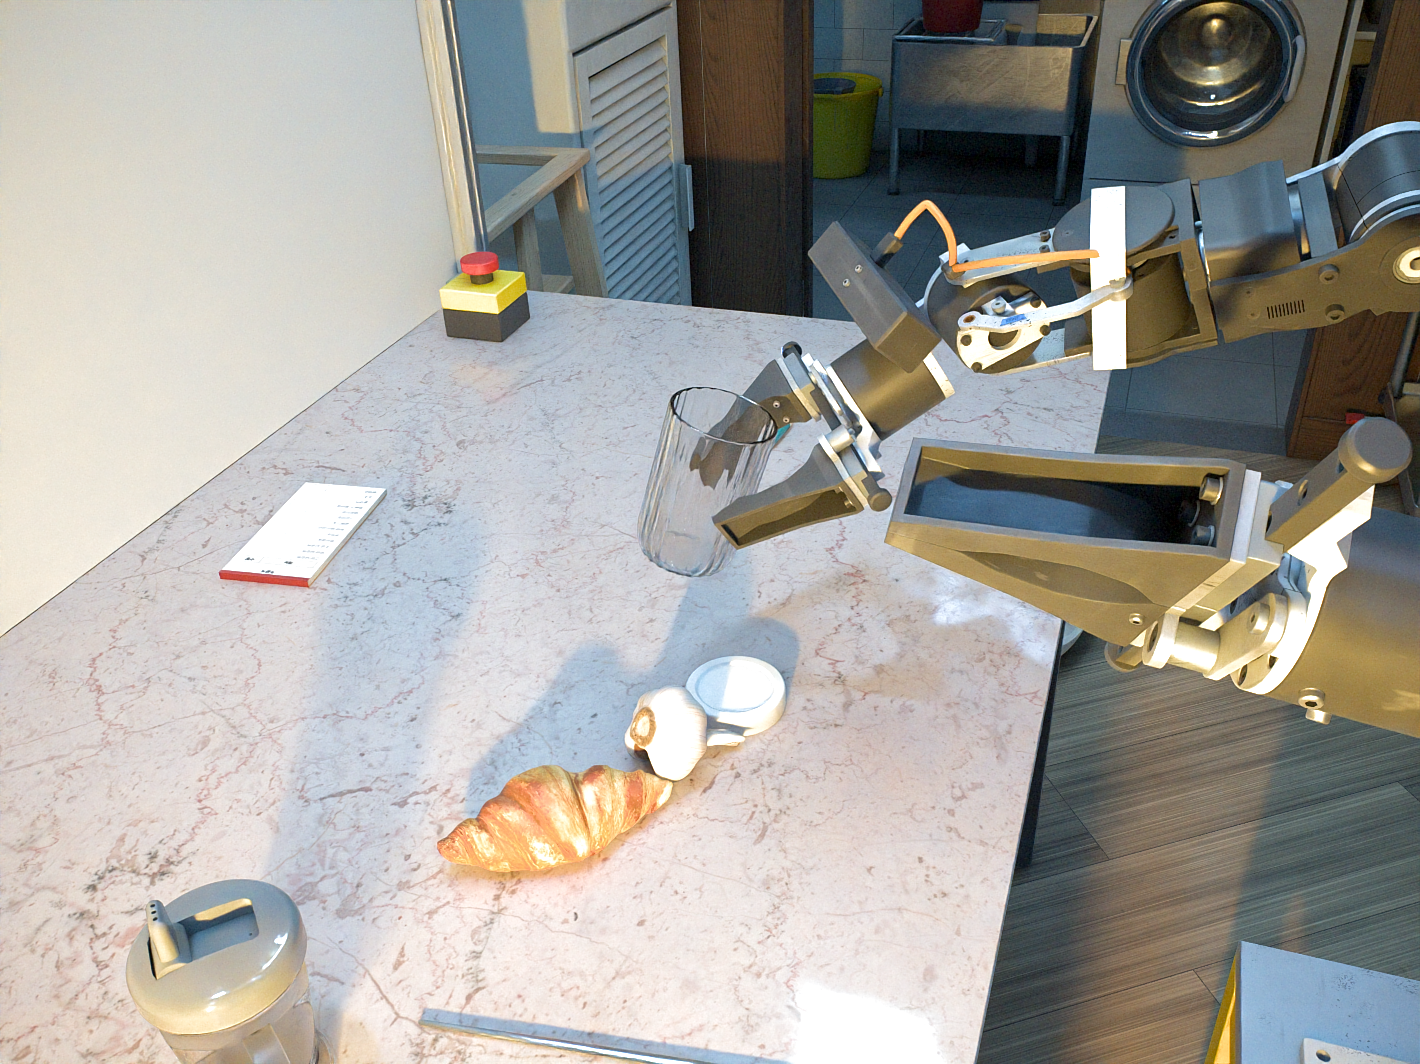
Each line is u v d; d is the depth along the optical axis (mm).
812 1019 612
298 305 1175
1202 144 3443
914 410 725
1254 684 326
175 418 1045
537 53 1996
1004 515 334
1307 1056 835
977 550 336
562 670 851
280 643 891
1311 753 1763
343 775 772
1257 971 904
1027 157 4142
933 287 734
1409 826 1640
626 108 2232
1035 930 1524
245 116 1070
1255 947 922
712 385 1216
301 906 686
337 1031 618
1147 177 3579
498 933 664
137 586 960
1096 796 1710
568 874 697
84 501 966
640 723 747
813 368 747
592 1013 620
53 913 689
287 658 875
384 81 1249
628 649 868
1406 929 1503
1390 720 319
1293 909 1535
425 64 1311
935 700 809
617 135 2227
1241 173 661
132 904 692
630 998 627
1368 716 321
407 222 1325
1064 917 1539
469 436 1147
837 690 821
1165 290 670
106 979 650
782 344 1291
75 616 930
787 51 2401
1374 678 310
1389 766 1735
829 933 655
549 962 647
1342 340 2319
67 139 902
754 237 2607
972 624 876
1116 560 314
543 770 710
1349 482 260
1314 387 2382
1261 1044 855
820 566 944
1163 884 1576
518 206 1693
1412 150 619
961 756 764
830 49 4259
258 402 1141
